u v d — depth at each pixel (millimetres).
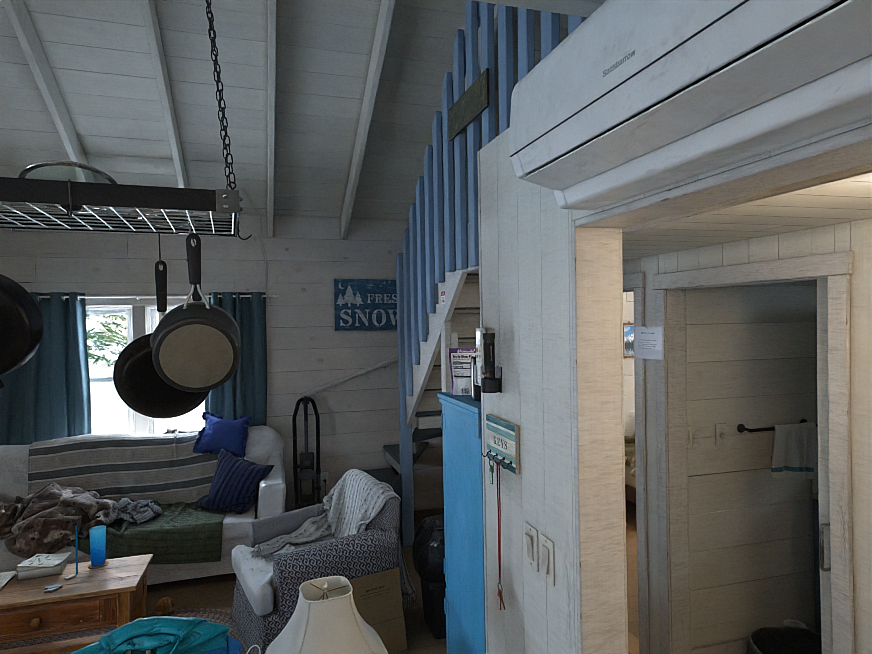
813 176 913
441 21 3678
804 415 3268
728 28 677
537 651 1621
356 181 4643
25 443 4539
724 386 3109
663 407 2876
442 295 3703
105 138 4135
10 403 4536
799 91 704
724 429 3104
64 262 4707
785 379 3227
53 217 1449
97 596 2996
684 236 2255
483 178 1914
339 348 5352
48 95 3553
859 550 1988
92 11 3318
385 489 3439
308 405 5280
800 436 3146
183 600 3906
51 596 2933
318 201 5086
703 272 2596
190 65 3705
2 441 4505
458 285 3429
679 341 2878
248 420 4849
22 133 4003
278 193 4916
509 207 1725
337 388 5354
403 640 3269
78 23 3369
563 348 1439
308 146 4478
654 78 801
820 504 2150
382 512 3381
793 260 2169
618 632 1424
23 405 4589
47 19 3326
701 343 3062
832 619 2072
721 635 3126
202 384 1329
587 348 1388
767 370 3190
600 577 1407
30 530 3743
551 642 1541
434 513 5508
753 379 3164
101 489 4405
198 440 4613
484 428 1958
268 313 5166
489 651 1966
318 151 4541
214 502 4292
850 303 1991
